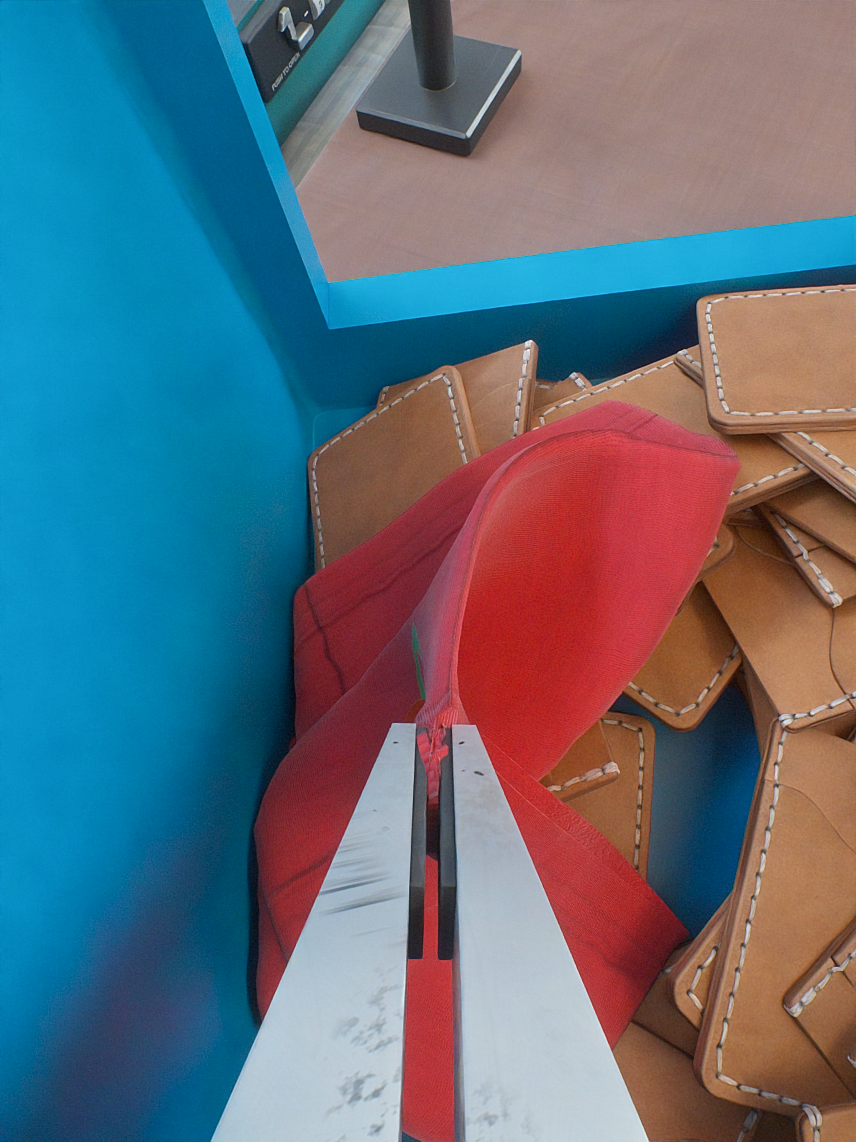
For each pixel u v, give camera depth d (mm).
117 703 132
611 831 220
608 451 163
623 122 323
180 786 152
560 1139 62
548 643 186
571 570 182
